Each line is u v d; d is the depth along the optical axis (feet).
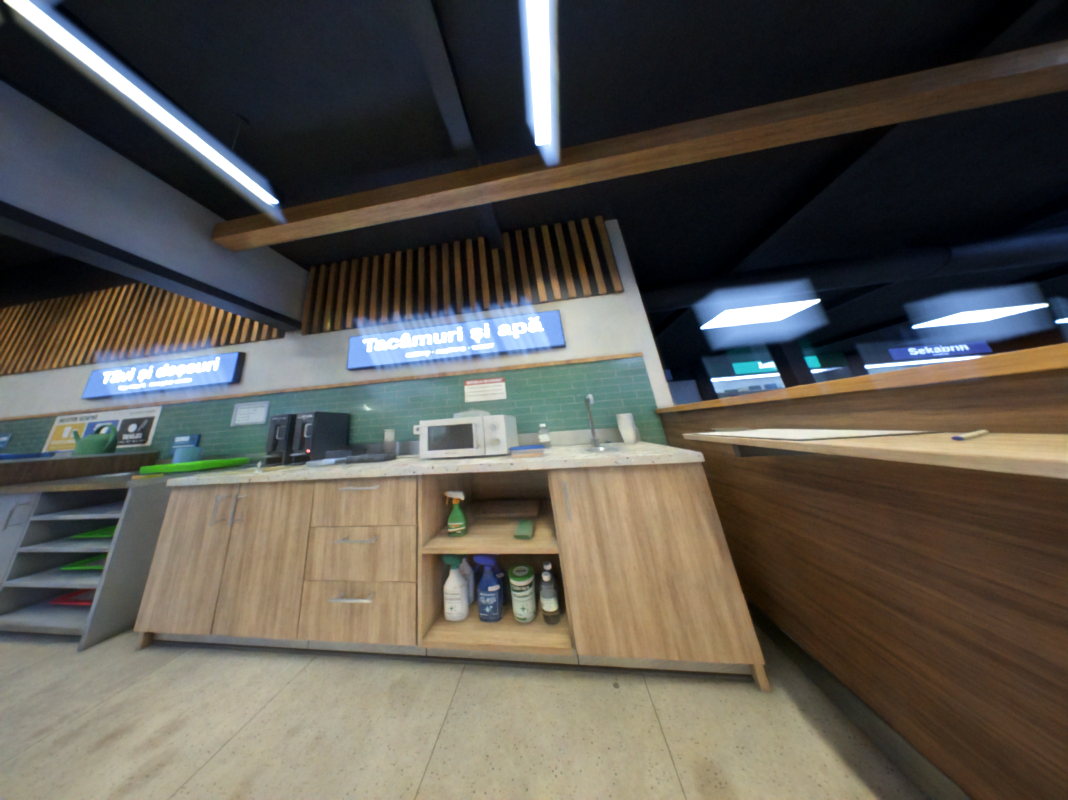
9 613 3.716
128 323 7.889
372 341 6.135
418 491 3.162
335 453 4.699
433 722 2.194
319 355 6.481
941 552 1.384
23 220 3.247
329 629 2.885
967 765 1.414
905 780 1.671
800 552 2.252
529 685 2.452
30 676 2.946
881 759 1.777
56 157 3.587
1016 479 1.119
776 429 2.143
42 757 2.134
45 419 7.378
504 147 4.563
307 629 2.922
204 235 5.103
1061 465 0.625
